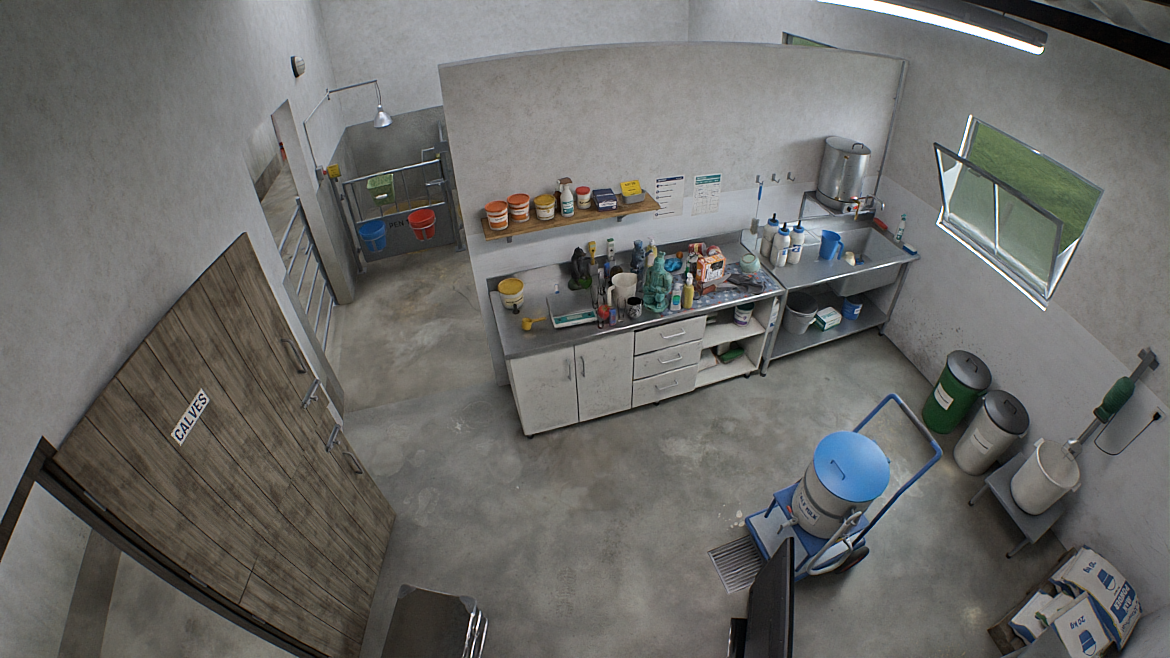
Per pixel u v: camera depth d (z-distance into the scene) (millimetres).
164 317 1129
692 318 2955
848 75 2814
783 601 1753
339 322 4330
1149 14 818
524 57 2270
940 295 3199
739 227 3400
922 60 2720
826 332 3702
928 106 2826
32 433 688
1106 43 1128
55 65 800
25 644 1271
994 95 2250
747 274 3153
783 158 3123
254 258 1551
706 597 2396
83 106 953
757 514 2602
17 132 687
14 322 683
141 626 1987
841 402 3385
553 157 2681
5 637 1172
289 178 7458
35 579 1514
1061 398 2205
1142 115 1345
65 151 887
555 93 2444
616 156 2788
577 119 2575
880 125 3159
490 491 2988
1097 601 1526
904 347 3703
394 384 3713
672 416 3400
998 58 2114
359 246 5296
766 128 2934
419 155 5919
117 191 1164
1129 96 1382
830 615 2211
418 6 4722
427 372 3807
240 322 1489
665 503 2882
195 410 1253
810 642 2111
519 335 2782
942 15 840
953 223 2970
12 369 659
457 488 3004
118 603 2063
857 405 3348
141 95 1287
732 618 2274
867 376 3561
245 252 1497
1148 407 1579
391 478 3054
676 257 3325
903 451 2987
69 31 834
